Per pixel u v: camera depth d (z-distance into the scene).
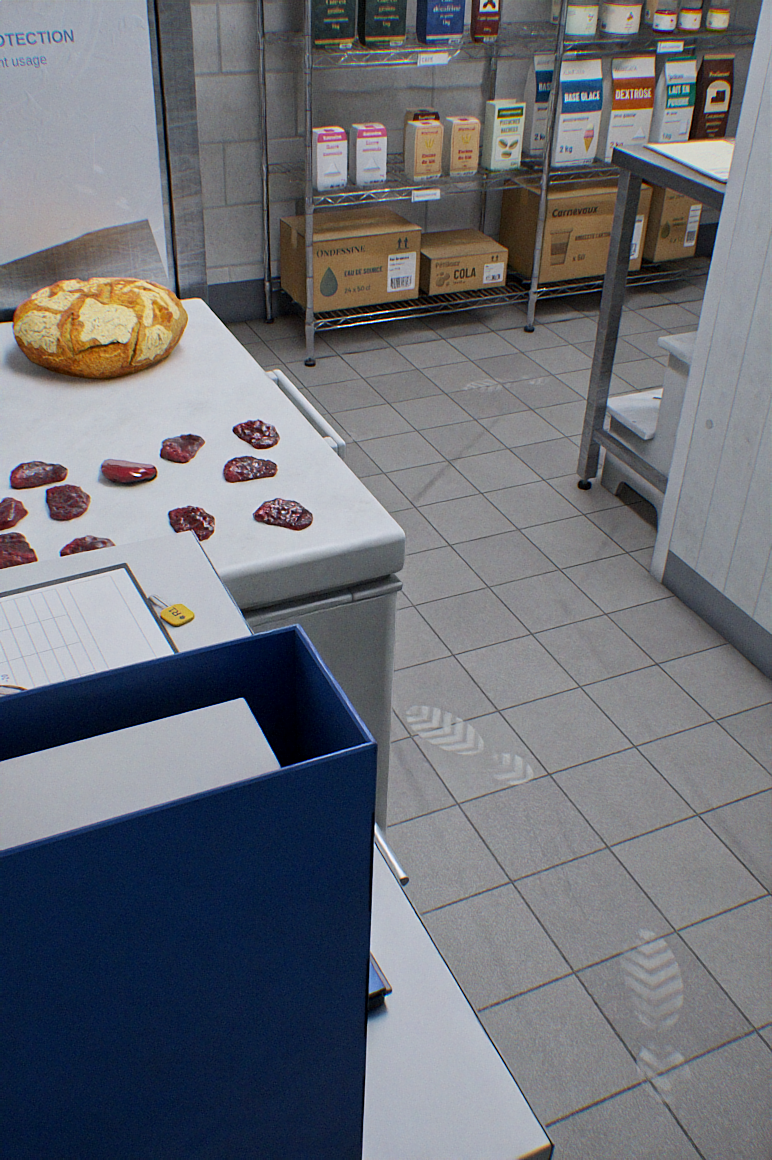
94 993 0.386
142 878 0.366
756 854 2.015
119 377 1.599
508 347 3.902
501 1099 0.612
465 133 3.588
